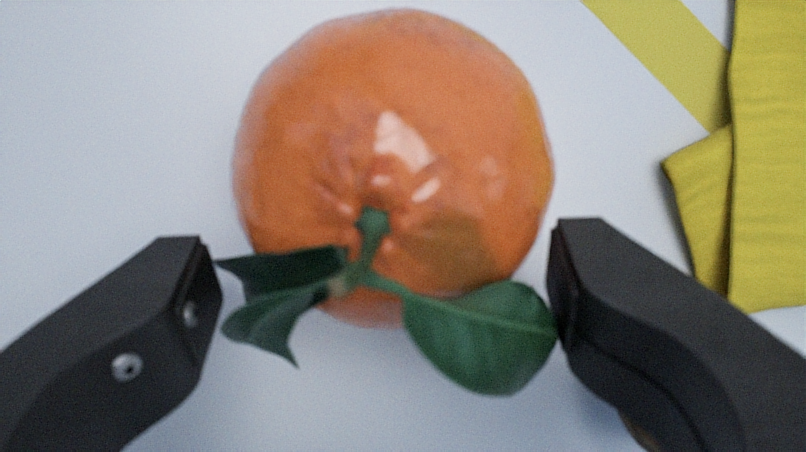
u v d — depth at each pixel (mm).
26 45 146
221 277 153
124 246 151
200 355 112
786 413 77
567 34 160
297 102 100
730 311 93
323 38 105
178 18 150
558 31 160
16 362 91
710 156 156
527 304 104
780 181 154
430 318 90
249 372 155
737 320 91
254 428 156
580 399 164
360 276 77
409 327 89
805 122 155
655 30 162
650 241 165
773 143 154
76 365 92
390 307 108
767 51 161
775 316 170
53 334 96
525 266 161
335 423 158
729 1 165
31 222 148
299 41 110
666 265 103
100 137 149
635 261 104
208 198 152
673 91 164
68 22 147
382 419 159
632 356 97
